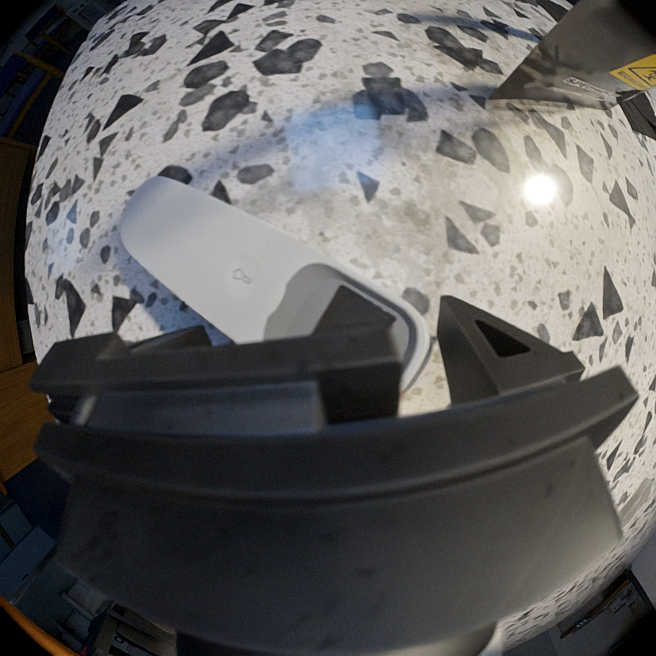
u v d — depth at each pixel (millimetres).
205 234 91
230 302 89
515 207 114
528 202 113
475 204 115
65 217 120
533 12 75
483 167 112
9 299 660
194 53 103
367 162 114
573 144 104
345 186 116
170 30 97
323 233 120
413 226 118
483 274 120
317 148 114
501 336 76
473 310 85
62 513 1289
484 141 109
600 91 60
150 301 126
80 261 124
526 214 114
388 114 110
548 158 108
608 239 112
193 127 112
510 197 113
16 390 657
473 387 73
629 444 133
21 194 873
